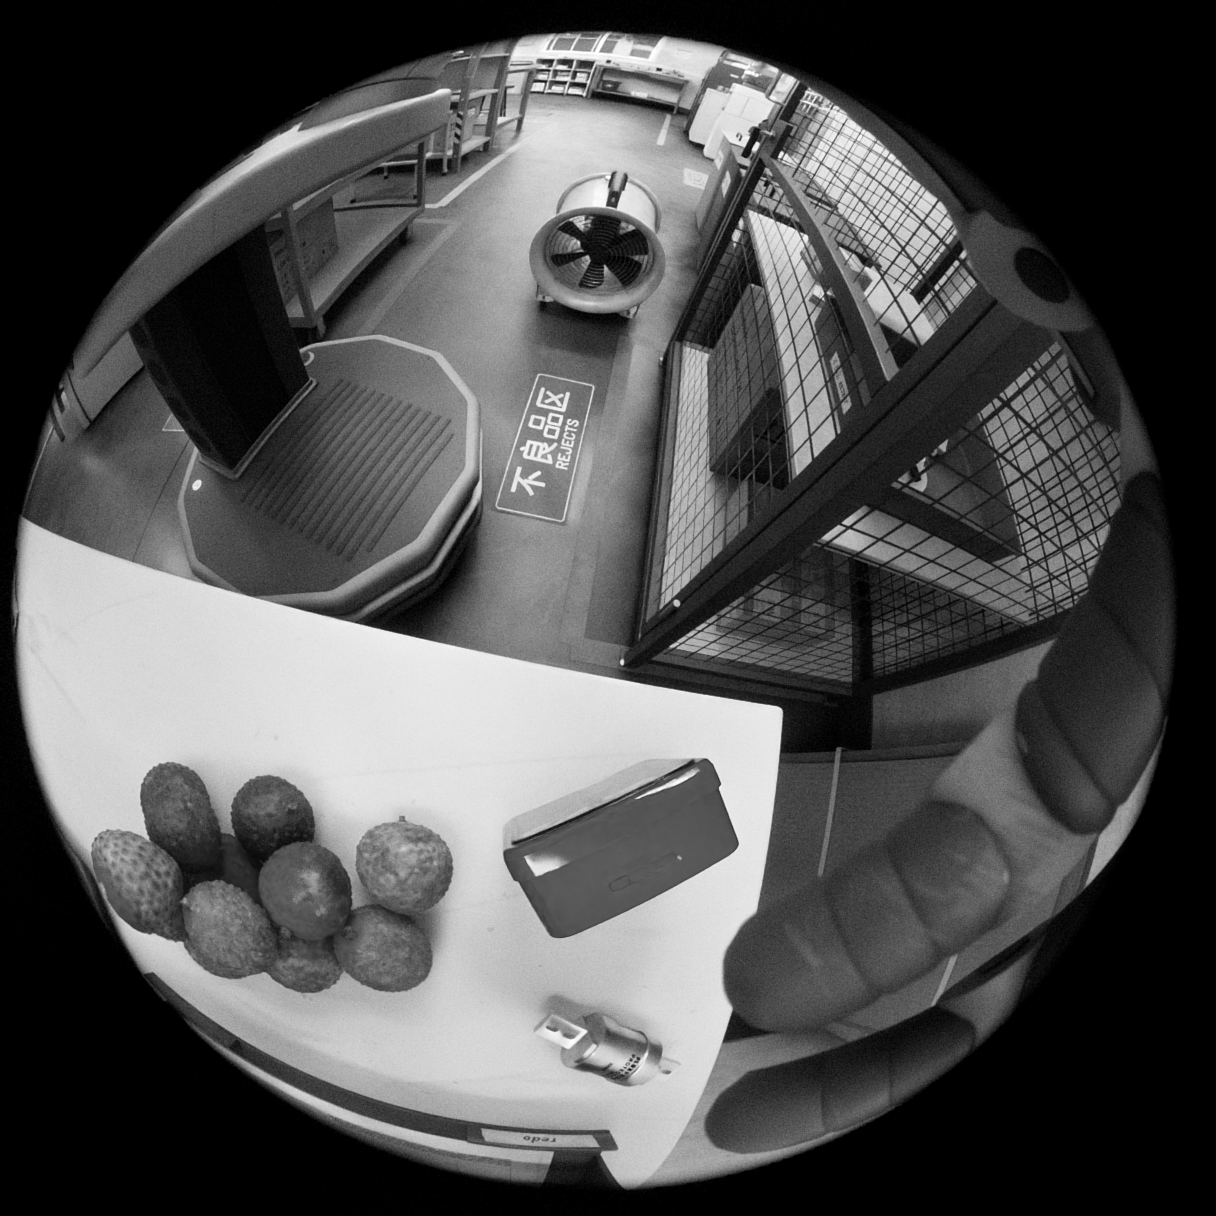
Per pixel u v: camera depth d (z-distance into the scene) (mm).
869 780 681
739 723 193
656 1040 128
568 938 153
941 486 518
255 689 157
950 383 199
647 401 1202
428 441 742
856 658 968
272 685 160
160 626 152
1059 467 465
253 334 510
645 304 1357
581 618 976
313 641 169
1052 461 459
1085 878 237
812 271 643
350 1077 104
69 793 102
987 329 158
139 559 790
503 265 1312
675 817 120
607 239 1004
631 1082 110
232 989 106
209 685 152
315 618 172
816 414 500
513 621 948
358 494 691
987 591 485
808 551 878
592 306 1203
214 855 102
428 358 802
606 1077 113
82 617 137
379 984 106
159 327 309
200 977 101
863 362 297
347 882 118
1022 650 523
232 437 596
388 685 171
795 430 481
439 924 146
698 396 1113
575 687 185
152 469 860
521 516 1022
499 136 1919
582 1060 112
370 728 164
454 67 939
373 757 161
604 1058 113
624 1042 122
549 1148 92
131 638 146
